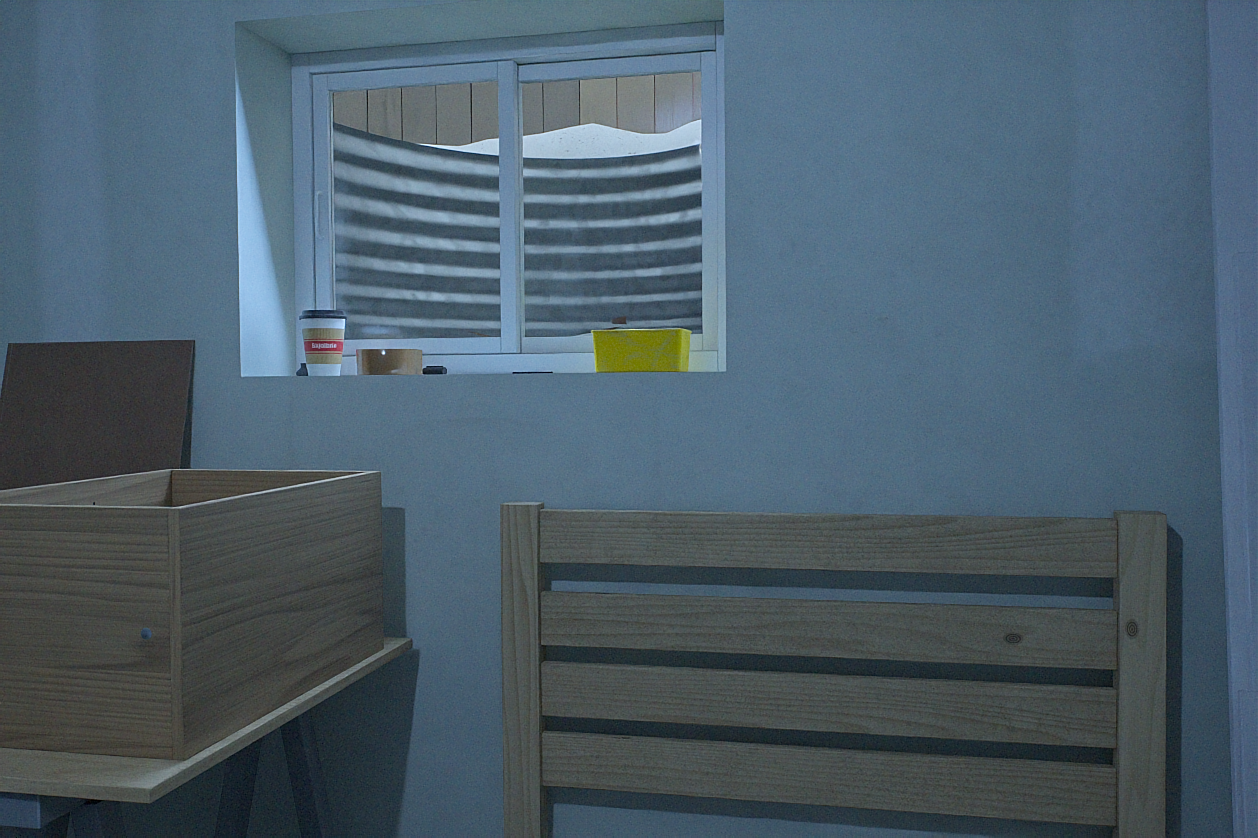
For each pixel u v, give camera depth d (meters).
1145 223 1.671
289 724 1.810
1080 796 1.654
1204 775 1.676
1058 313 1.701
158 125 2.020
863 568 1.712
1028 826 1.732
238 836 1.845
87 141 2.052
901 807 1.710
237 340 1.999
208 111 1.998
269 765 2.009
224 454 2.011
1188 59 1.652
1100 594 1.700
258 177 2.060
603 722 1.874
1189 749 1.679
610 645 1.802
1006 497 1.725
